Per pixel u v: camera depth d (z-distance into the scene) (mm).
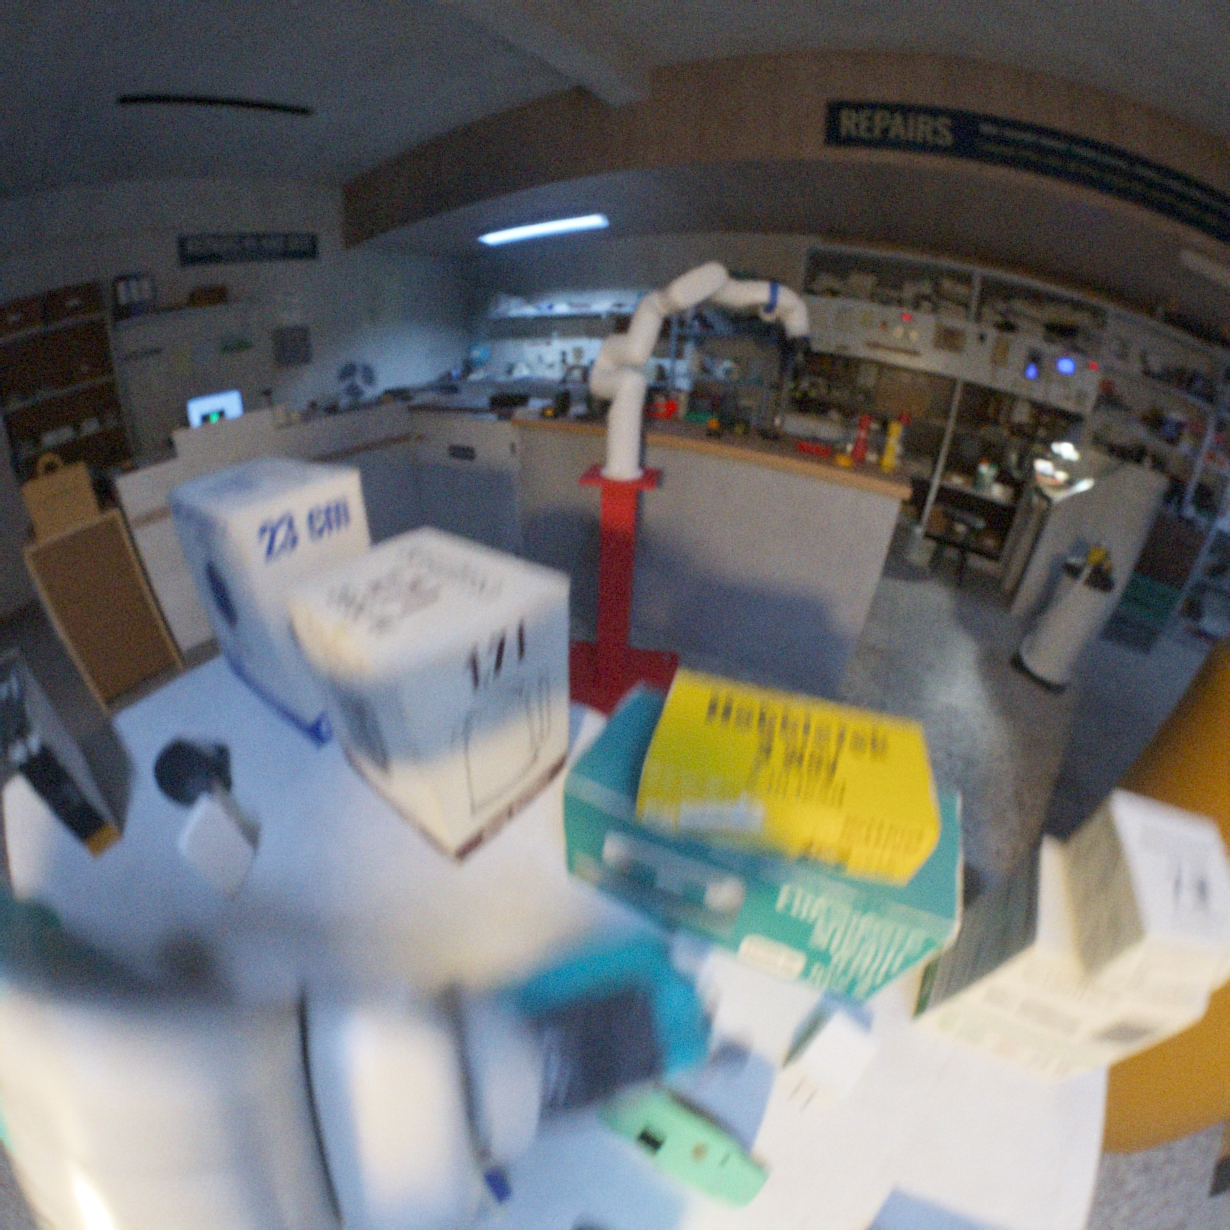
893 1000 290
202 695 573
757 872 272
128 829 368
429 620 339
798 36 1110
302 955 309
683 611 1989
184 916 309
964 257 2275
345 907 356
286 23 816
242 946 302
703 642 2004
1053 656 1776
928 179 1400
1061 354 2069
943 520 3069
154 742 483
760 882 275
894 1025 271
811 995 304
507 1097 68
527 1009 92
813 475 1458
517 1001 94
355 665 321
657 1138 186
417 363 4439
